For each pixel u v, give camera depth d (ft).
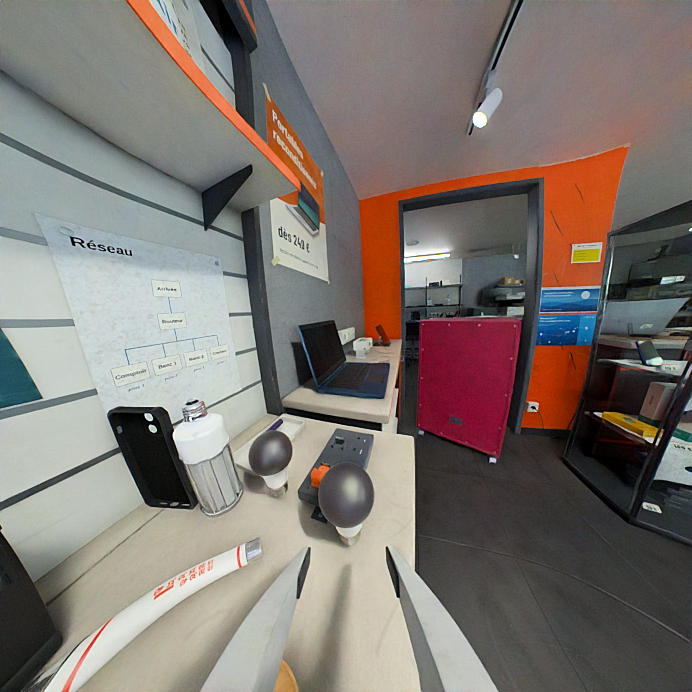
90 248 0.562
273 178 0.927
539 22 1.629
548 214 3.473
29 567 0.477
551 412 4.127
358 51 1.726
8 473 0.441
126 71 0.435
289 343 1.979
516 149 2.996
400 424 5.557
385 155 3.317
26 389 0.453
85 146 0.545
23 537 0.464
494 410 3.635
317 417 1.701
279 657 0.185
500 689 1.355
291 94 1.817
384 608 0.399
